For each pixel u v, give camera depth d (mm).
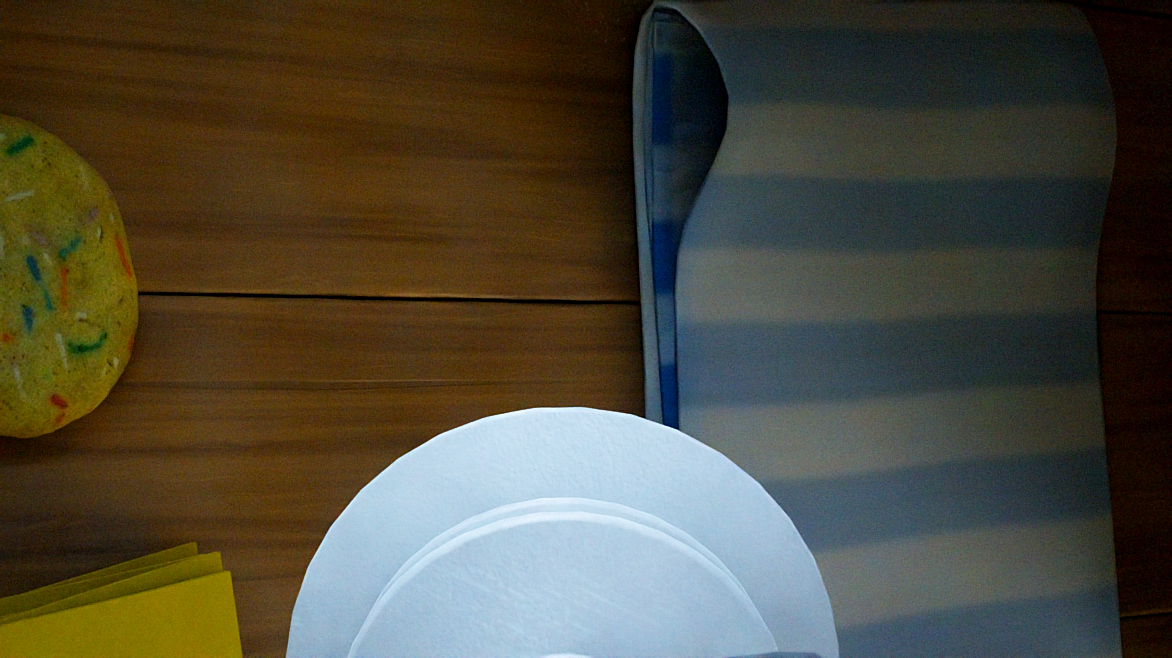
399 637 254
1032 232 925
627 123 821
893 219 880
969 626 911
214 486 714
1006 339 927
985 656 916
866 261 878
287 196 734
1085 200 941
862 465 877
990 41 908
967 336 914
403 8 763
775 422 847
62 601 656
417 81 766
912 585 892
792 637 267
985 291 918
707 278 827
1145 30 1000
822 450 863
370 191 753
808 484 858
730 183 818
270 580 725
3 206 662
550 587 252
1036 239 927
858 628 873
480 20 783
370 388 750
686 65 823
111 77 698
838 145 846
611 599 252
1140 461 988
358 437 747
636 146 819
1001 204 912
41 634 648
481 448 264
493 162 784
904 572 889
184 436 708
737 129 807
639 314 821
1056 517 944
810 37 842
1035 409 939
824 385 866
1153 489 993
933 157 880
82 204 678
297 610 268
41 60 684
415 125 765
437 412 766
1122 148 988
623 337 816
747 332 840
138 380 699
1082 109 934
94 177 683
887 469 885
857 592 873
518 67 792
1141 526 987
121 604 663
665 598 253
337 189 745
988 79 899
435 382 766
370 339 751
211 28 719
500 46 787
